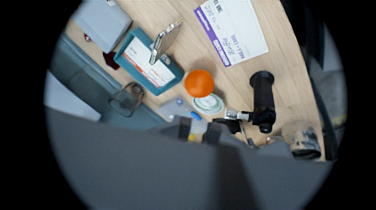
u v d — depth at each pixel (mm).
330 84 1067
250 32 243
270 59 271
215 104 405
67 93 294
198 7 236
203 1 228
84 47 394
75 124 50
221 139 93
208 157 51
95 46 379
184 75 369
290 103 334
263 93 256
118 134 52
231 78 333
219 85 360
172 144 54
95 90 415
